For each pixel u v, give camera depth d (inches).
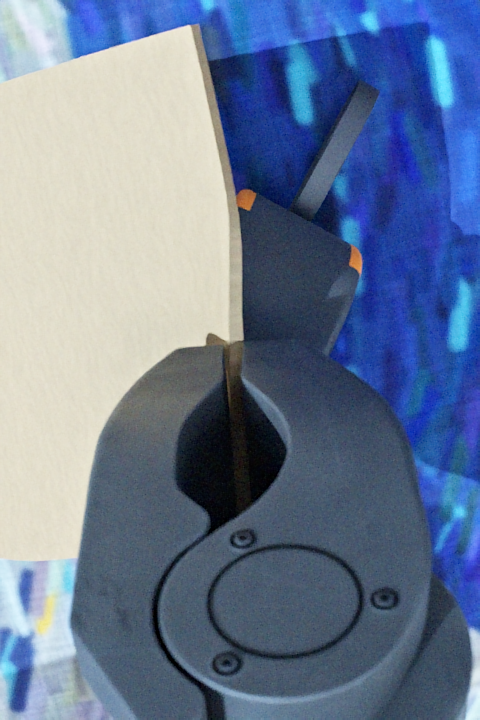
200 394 8.61
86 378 11.32
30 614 14.75
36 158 10.61
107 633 6.20
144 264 10.47
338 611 6.22
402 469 7.35
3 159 10.80
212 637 6.12
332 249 11.75
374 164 13.96
